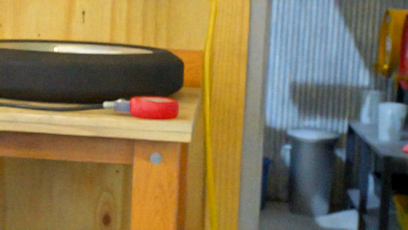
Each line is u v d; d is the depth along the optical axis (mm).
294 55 5451
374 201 5099
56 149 2042
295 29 5441
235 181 2637
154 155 1965
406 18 4513
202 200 2673
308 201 5198
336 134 5261
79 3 2681
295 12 5435
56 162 2727
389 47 4990
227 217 2648
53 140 2042
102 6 2672
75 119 1934
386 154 4204
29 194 2746
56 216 2739
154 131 1914
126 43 2671
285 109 5481
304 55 5446
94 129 1931
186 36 2644
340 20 5403
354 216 5264
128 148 2019
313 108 5458
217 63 2619
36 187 2741
